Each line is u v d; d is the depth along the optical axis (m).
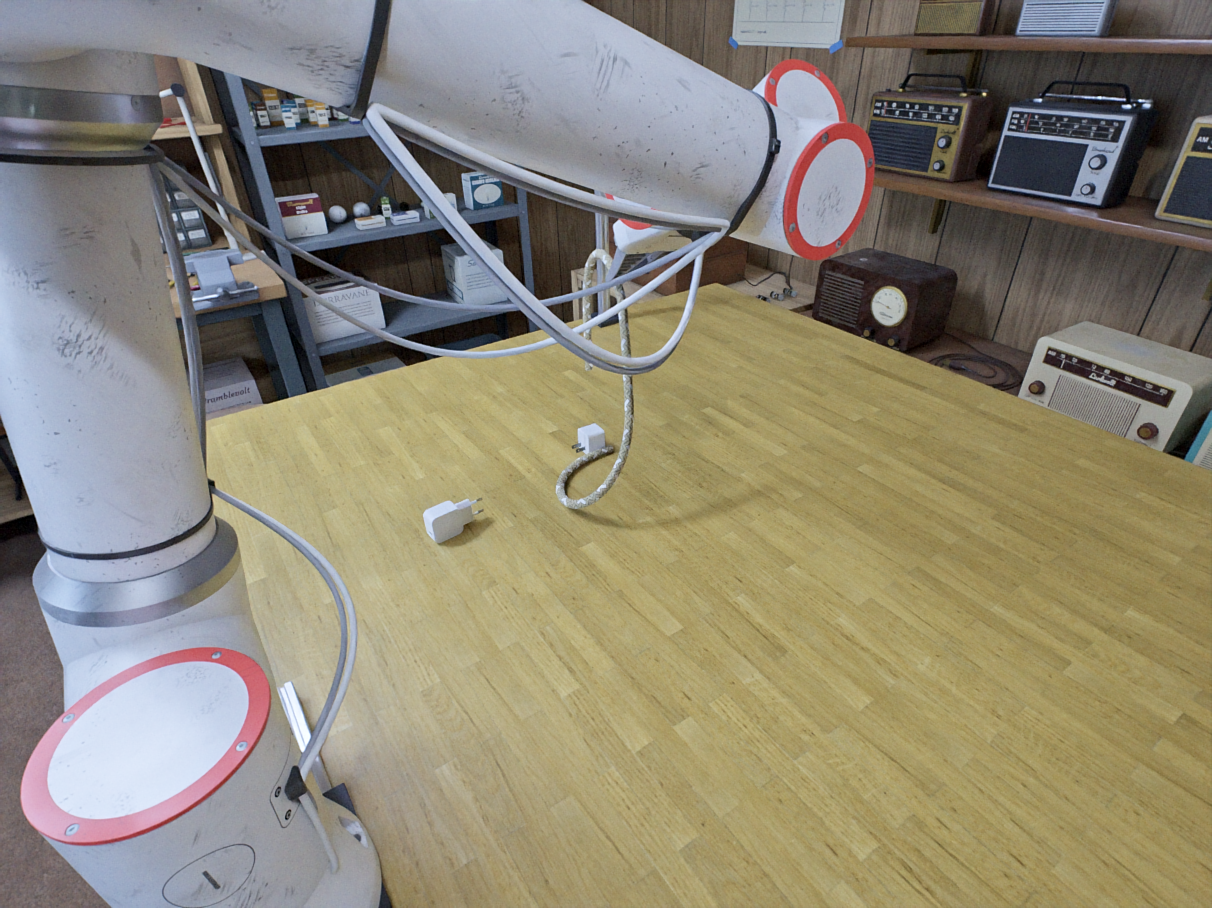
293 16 0.224
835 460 0.985
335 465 1.002
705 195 0.369
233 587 0.457
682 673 0.669
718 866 0.516
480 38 0.258
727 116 0.347
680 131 0.331
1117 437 1.022
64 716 0.361
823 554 0.813
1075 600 0.741
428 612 0.746
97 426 0.357
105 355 0.345
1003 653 0.681
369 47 0.240
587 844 0.532
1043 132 1.307
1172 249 1.345
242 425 1.109
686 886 0.504
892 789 0.564
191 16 0.214
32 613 1.990
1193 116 1.253
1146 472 0.943
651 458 1.000
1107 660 0.671
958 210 1.684
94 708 0.365
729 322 1.441
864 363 1.258
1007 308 1.660
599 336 1.392
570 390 1.190
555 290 3.161
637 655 0.690
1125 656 0.675
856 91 1.813
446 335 2.962
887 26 1.685
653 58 0.315
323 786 0.555
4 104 0.275
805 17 1.868
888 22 1.679
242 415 1.138
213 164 2.103
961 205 1.674
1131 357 1.238
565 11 0.282
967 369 1.546
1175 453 1.251
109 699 0.370
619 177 0.338
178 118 2.061
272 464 1.007
